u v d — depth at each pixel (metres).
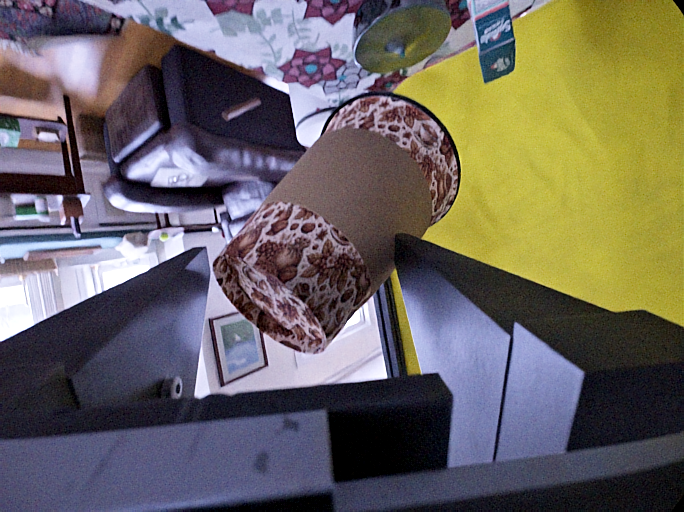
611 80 0.512
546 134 0.572
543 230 0.593
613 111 0.514
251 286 0.128
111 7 0.409
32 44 1.211
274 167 1.641
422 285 0.096
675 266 0.495
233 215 2.198
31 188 1.526
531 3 0.542
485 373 0.063
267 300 0.129
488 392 0.062
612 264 0.535
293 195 0.114
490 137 0.643
